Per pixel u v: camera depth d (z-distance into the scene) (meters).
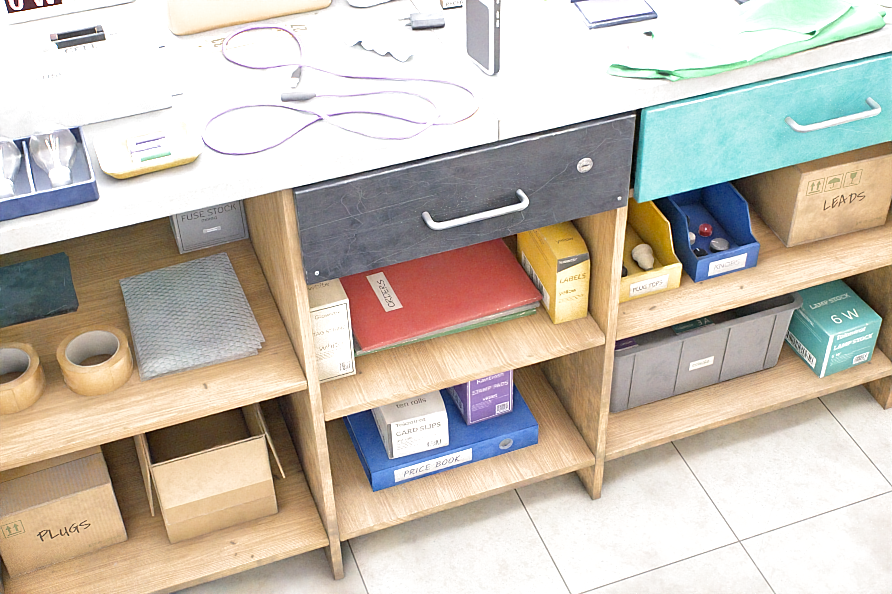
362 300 2.081
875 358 2.413
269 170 1.584
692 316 2.085
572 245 1.996
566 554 2.227
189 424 2.318
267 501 2.132
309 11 1.896
